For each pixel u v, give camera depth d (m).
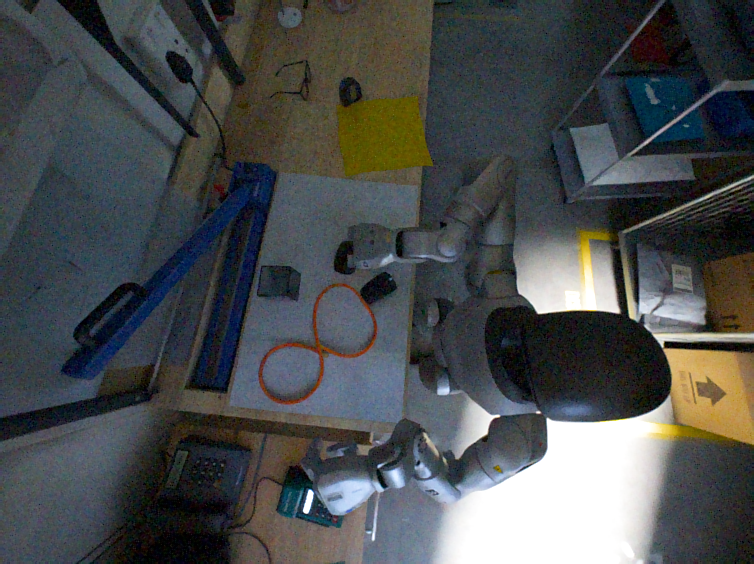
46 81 0.305
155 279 0.470
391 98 0.838
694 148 1.213
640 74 1.327
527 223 1.670
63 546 0.522
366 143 0.795
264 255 0.706
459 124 1.871
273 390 0.619
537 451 0.372
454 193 0.389
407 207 0.736
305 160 0.784
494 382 0.395
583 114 1.877
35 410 0.433
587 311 0.255
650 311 1.316
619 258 1.602
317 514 0.634
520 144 1.821
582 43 2.048
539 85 1.950
